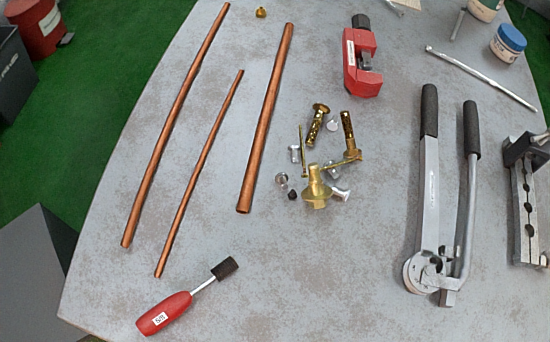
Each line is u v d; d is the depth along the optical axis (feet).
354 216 1.257
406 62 1.633
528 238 1.211
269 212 1.235
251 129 1.371
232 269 1.098
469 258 1.160
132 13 5.596
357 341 1.067
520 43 1.625
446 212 1.299
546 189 1.409
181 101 1.376
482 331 1.097
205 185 1.254
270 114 1.375
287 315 1.089
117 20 5.498
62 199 3.996
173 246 1.148
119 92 4.786
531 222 1.245
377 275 1.171
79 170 4.197
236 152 1.322
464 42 1.795
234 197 1.246
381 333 1.083
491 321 1.115
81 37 5.275
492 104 1.596
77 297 1.023
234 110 1.403
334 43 1.631
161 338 1.010
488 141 1.482
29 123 4.427
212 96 1.424
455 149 1.435
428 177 1.280
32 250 2.135
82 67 4.962
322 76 1.525
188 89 1.430
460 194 1.340
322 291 1.133
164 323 0.983
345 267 1.175
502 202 1.347
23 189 3.972
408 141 1.423
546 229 1.312
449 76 1.635
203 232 1.181
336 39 1.646
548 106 5.764
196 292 1.091
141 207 1.194
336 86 1.508
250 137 1.356
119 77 4.909
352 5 1.796
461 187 1.355
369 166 1.351
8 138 4.277
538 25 7.352
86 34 5.313
